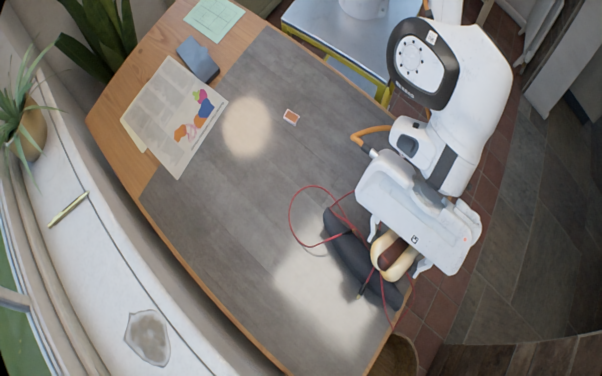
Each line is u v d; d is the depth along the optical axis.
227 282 0.668
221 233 0.700
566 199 1.511
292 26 0.910
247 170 0.745
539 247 1.423
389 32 0.901
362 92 0.813
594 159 1.614
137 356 0.382
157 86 0.821
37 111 0.445
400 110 1.661
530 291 1.350
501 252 1.424
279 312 0.651
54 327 0.321
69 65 1.108
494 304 1.343
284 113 0.790
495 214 1.488
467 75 0.325
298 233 0.702
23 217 0.393
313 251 0.690
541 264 1.392
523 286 1.362
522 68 1.745
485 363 0.829
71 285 0.406
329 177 0.741
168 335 0.396
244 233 0.701
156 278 0.426
